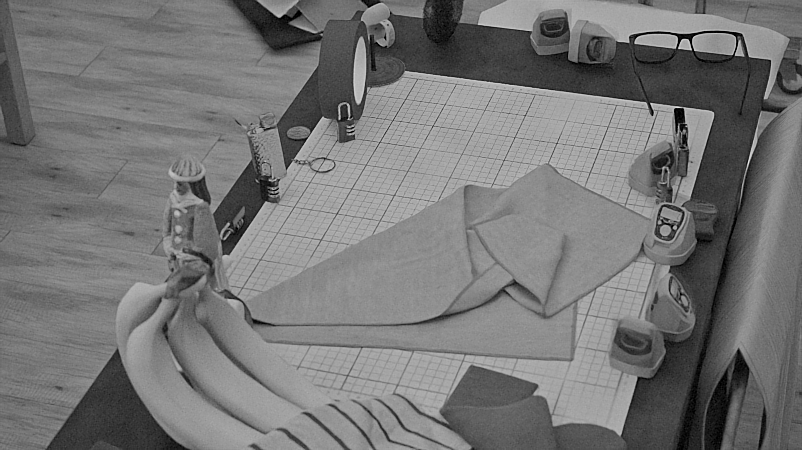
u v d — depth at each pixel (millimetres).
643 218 1677
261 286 1605
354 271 1616
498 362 1495
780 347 1618
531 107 1873
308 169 1779
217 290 1555
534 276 1580
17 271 3063
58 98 3599
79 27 3877
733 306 1628
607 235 1654
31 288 3017
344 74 1785
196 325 1360
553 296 1571
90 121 3512
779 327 1623
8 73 3326
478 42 2012
